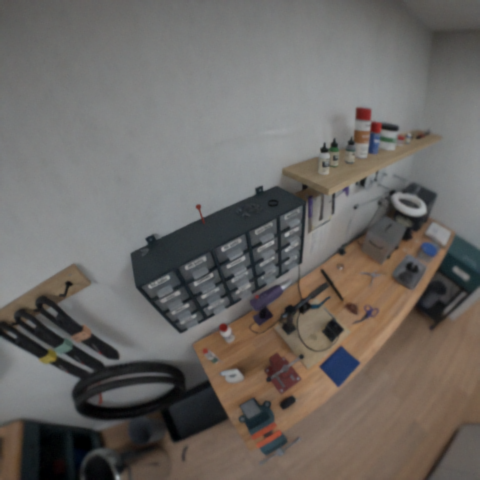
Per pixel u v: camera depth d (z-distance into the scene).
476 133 0.757
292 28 0.393
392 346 1.468
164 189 0.519
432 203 1.212
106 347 0.613
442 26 0.518
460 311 1.309
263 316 1.011
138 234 0.548
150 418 1.204
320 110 0.621
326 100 0.606
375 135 0.656
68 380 0.682
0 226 0.297
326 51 0.482
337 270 1.195
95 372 0.722
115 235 0.509
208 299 0.657
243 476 0.928
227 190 0.628
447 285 1.420
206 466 1.004
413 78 0.776
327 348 0.814
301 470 0.906
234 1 0.293
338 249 1.332
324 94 0.587
